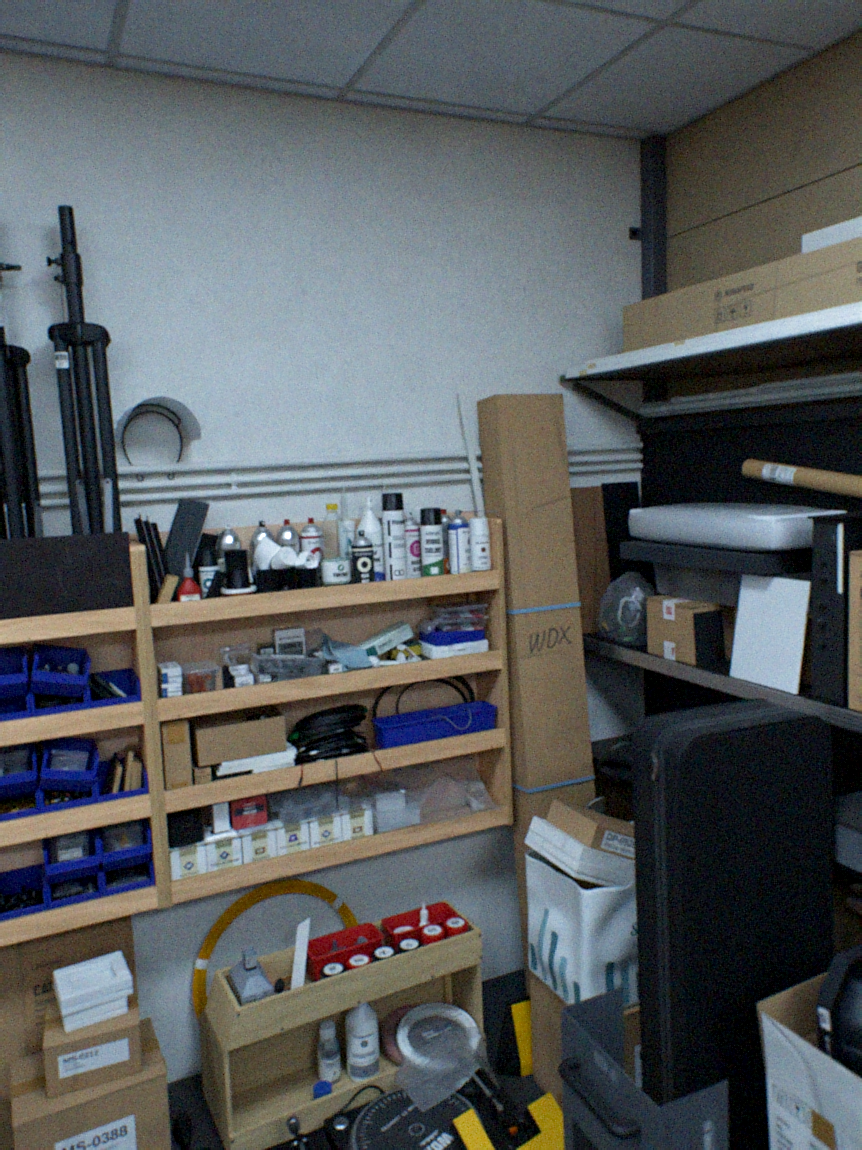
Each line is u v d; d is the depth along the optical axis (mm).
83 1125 2134
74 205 2315
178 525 2419
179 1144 2378
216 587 2373
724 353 2381
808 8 2179
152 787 2330
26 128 2257
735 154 2709
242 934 2670
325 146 2570
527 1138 2220
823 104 2419
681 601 2575
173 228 2418
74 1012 2175
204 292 2465
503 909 3048
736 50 2378
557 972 2336
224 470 2528
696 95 2656
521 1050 2563
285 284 2555
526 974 2862
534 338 2906
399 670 2595
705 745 1845
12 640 2163
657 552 2574
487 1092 2302
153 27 2123
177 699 2337
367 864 2821
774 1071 1708
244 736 2444
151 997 2575
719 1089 1644
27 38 2163
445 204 2737
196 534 2441
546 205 2882
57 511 2358
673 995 1922
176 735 2363
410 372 2737
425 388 2762
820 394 2368
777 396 2491
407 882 2886
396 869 2865
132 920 2533
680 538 2526
